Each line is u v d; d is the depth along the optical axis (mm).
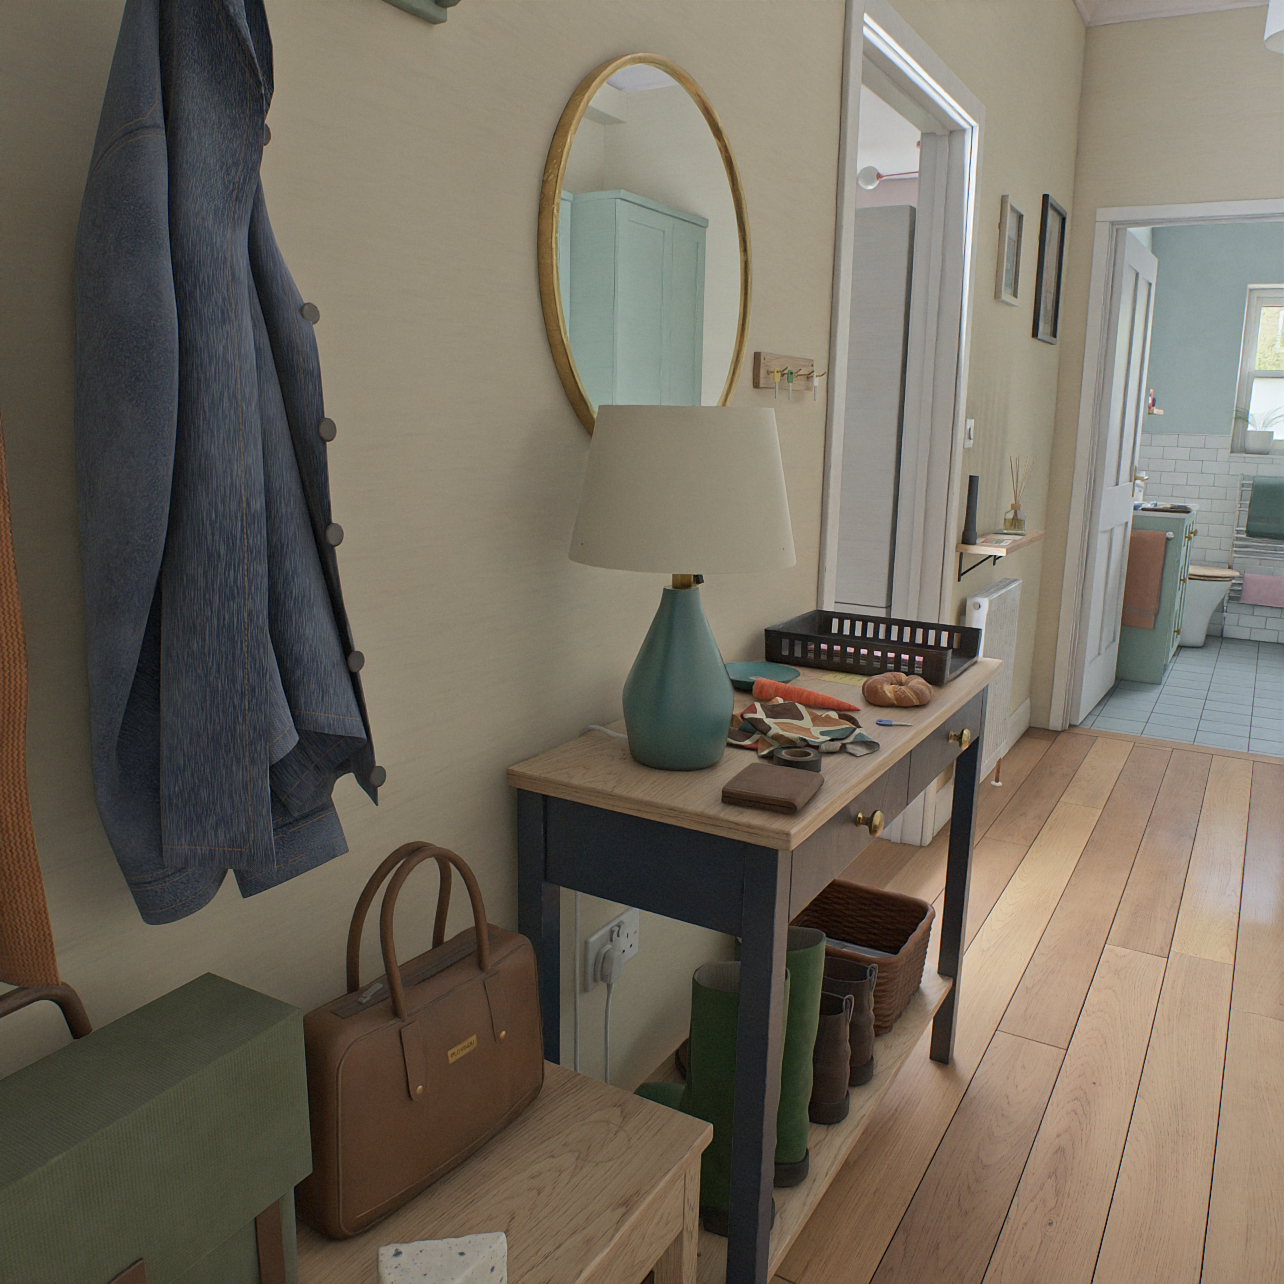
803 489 2080
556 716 1435
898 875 2993
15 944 749
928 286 2918
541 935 1354
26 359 774
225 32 735
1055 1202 1725
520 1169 1071
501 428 1262
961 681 1803
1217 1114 1951
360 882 1147
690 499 1182
